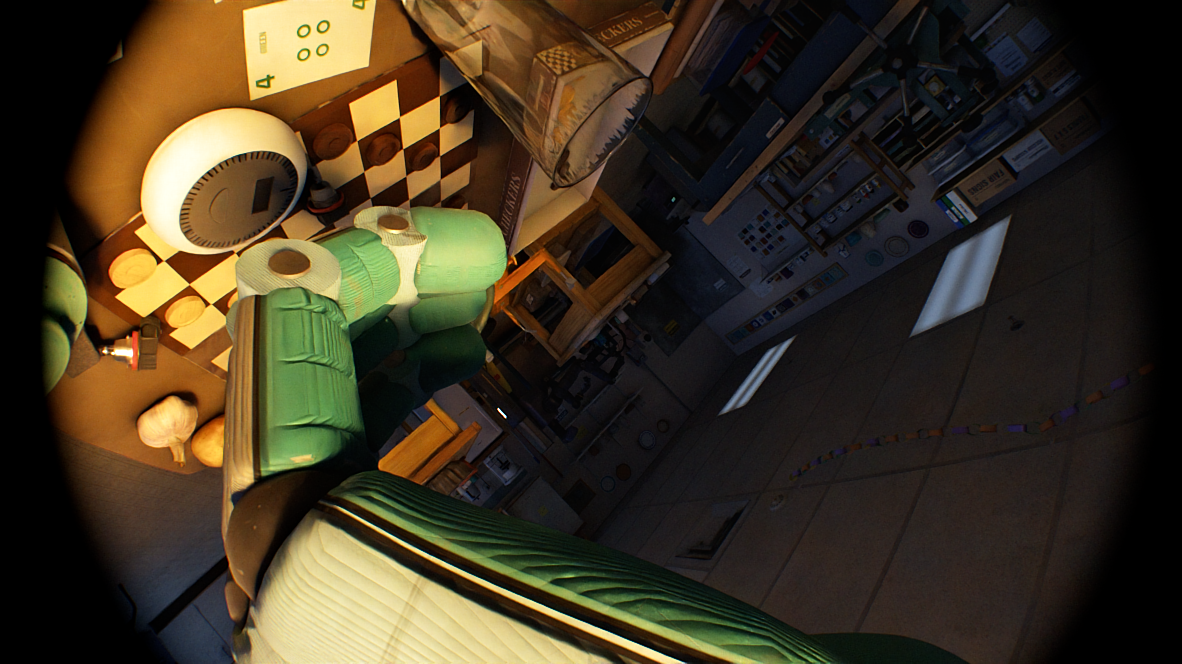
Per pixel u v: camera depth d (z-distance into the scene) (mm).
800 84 1646
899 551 1755
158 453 484
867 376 3176
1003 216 3284
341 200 376
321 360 56
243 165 272
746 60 3817
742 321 6325
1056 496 1352
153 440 403
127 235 268
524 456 5345
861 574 1818
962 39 1477
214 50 232
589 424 5726
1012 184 3374
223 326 423
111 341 319
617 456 5697
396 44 336
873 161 3800
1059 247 2372
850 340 3935
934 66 1239
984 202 3598
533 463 5349
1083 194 2509
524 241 825
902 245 4289
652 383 6202
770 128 1806
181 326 364
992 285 2710
